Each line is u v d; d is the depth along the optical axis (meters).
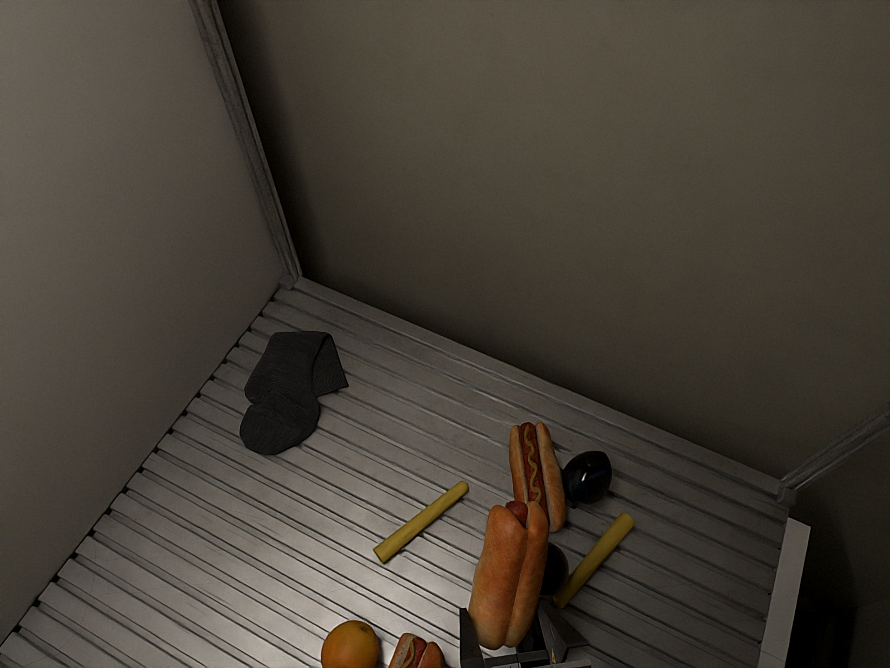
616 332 0.934
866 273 0.655
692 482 0.865
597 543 0.802
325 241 1.121
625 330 0.920
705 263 0.747
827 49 0.508
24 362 0.622
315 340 0.944
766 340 0.801
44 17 0.509
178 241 0.760
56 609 0.770
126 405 0.790
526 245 0.873
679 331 0.866
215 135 0.747
